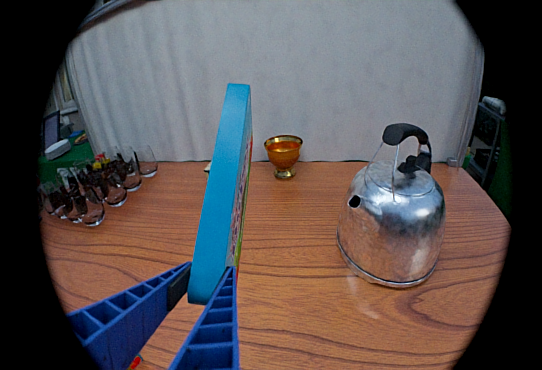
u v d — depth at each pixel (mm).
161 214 709
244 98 167
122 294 73
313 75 774
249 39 751
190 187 836
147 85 892
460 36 612
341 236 506
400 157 867
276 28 722
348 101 798
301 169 880
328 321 394
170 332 393
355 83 767
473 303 368
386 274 419
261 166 931
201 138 979
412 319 374
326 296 436
